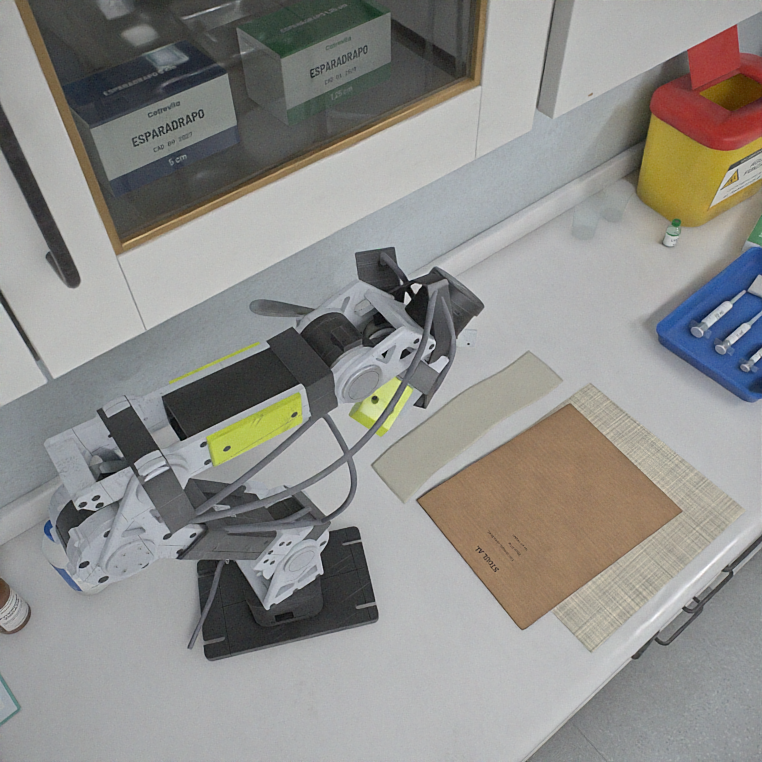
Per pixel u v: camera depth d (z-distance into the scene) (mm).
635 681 1728
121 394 964
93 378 916
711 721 1674
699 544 960
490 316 1209
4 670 874
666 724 1671
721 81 1260
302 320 659
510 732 827
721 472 1026
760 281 1236
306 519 788
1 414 861
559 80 612
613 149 1371
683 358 1141
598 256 1292
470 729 829
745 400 1091
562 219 1352
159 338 944
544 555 949
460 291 676
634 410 1092
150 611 915
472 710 841
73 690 859
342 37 587
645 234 1325
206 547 667
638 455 1043
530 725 831
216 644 880
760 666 1746
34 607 920
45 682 865
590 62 622
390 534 975
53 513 606
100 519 581
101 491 543
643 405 1097
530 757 1633
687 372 1134
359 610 903
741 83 1351
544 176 1279
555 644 886
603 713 1686
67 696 856
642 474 1019
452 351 691
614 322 1198
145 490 555
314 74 590
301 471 1035
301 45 568
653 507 989
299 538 781
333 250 1050
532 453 1042
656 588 925
